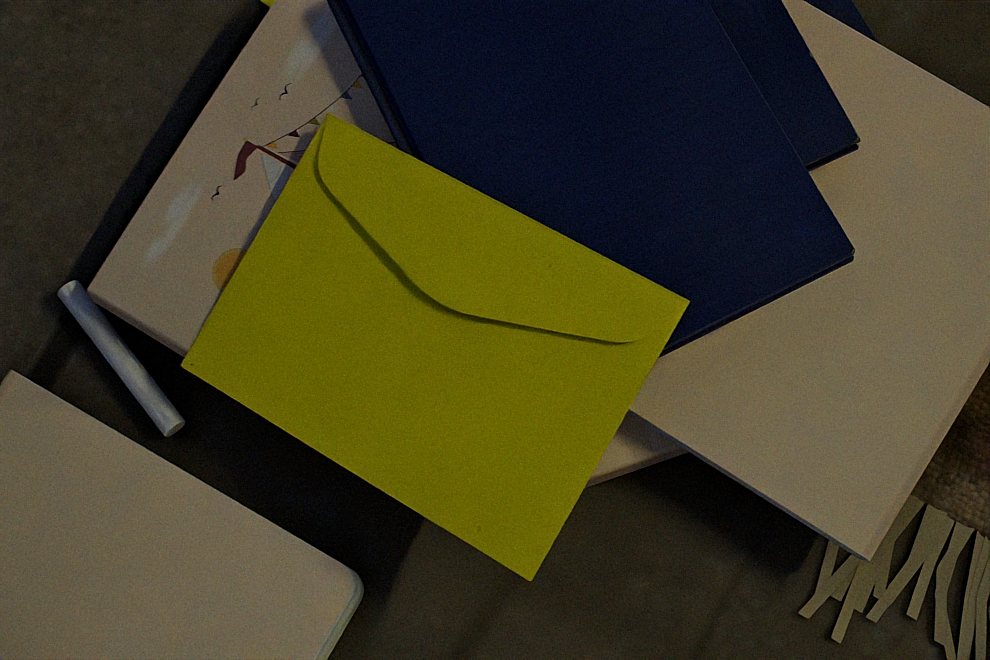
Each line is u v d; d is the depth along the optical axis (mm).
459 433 521
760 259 517
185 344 557
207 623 549
